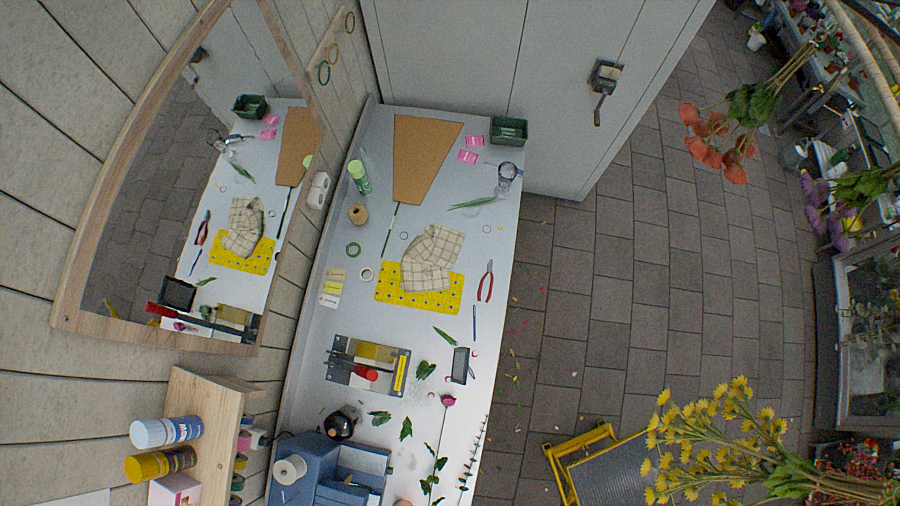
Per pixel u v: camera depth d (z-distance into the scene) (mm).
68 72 319
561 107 1636
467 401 1259
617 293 2269
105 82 393
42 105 292
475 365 1301
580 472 1379
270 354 1128
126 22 391
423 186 1524
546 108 1668
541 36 1268
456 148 1592
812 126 2772
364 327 1352
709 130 714
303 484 904
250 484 1006
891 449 1171
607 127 1687
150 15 434
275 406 1188
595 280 2301
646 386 2066
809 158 2628
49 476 305
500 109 1749
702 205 2462
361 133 1574
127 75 433
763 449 1838
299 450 940
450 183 1536
